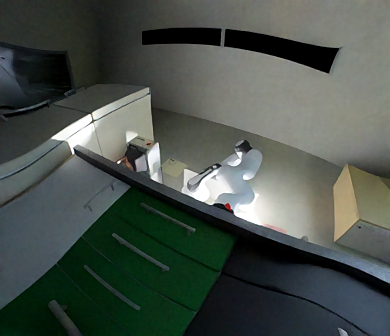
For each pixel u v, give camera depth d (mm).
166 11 1708
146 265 478
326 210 1367
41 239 472
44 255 433
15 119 927
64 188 670
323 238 1153
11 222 507
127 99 1151
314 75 1484
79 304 351
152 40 1988
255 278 457
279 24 1336
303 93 1678
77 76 2383
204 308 389
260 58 1680
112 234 499
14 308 345
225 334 329
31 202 585
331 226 1232
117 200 652
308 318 348
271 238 518
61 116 930
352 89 1347
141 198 668
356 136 1568
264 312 369
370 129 1446
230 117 2315
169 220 560
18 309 343
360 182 1164
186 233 571
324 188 1581
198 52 1950
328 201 1448
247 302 399
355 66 1245
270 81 1795
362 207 956
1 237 466
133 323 336
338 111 1552
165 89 2499
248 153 1075
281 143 2157
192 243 545
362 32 1140
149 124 1480
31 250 439
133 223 584
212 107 2348
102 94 1199
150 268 472
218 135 2194
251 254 519
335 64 1257
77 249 477
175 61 2155
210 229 586
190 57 2036
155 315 362
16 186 622
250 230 541
